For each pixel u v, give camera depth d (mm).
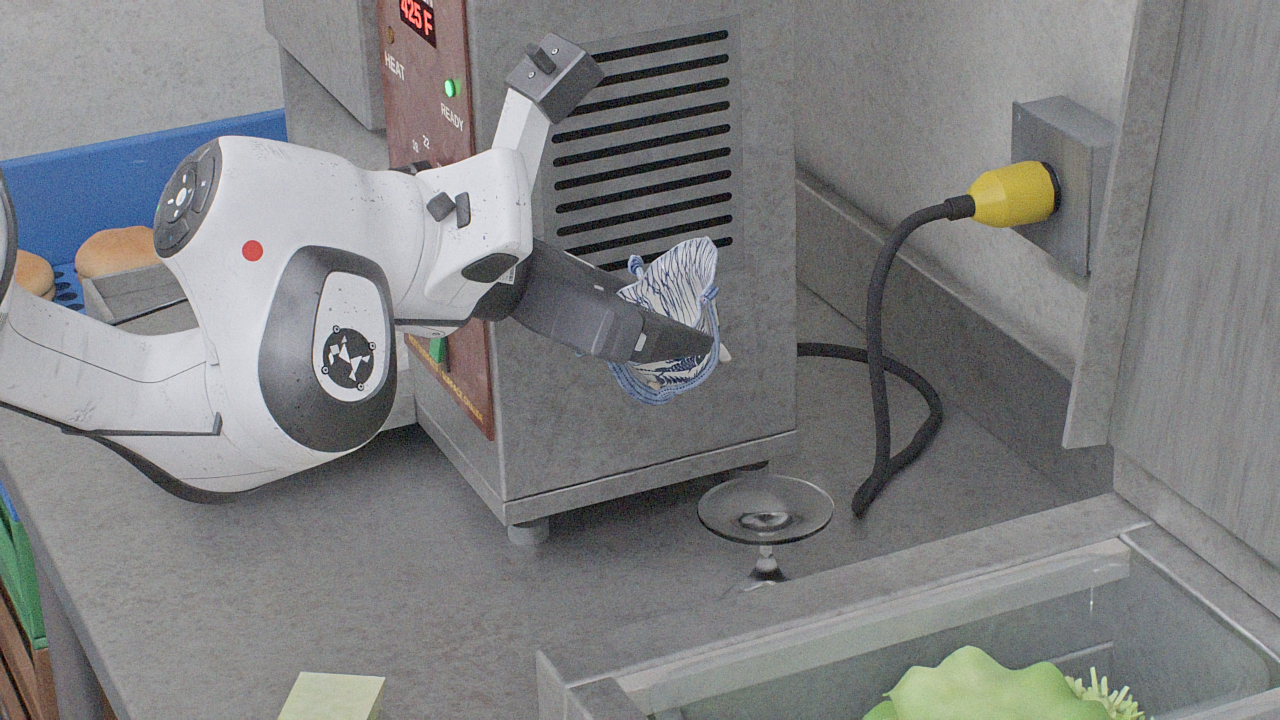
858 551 1958
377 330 1389
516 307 1504
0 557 2571
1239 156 1430
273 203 1382
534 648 1854
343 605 1915
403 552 1981
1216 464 1473
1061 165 1883
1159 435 1520
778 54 1885
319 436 1372
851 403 2175
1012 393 2070
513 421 1916
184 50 2970
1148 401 1527
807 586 1526
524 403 1913
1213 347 1466
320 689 1762
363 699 1749
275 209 1382
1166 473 1517
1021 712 1447
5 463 2137
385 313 1394
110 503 2066
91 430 1427
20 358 1380
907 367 2126
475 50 1783
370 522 2024
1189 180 1473
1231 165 1437
